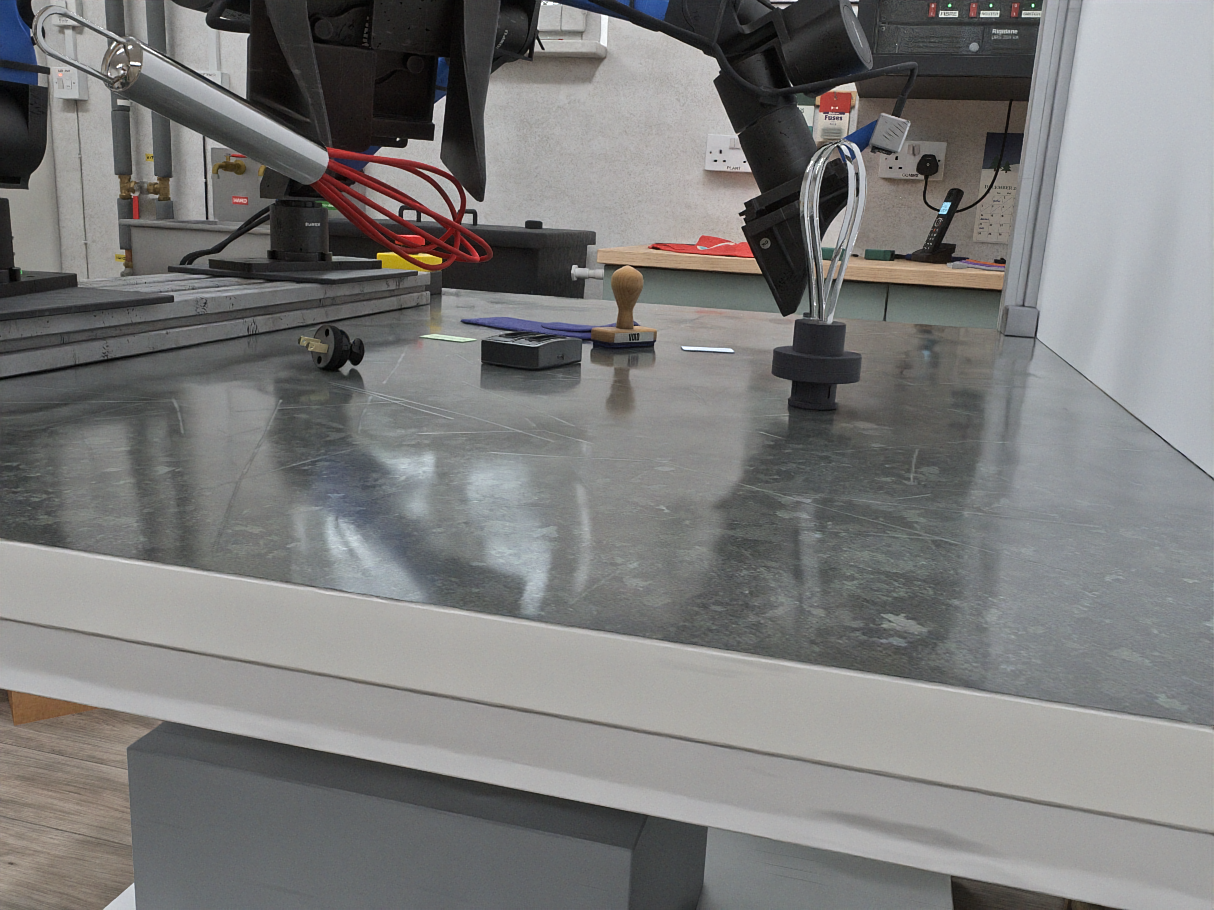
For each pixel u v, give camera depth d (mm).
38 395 641
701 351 1008
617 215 2700
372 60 519
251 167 2903
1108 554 437
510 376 804
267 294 968
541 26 2673
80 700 406
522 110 2707
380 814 729
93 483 462
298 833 751
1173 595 391
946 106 2441
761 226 854
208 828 772
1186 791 294
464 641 344
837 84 810
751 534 438
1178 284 697
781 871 1153
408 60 532
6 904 1377
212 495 453
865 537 442
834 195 835
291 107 486
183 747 780
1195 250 667
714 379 842
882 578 393
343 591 354
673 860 874
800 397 733
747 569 395
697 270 2178
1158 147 793
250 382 721
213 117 368
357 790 735
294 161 407
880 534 448
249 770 753
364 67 519
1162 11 832
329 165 424
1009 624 354
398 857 733
